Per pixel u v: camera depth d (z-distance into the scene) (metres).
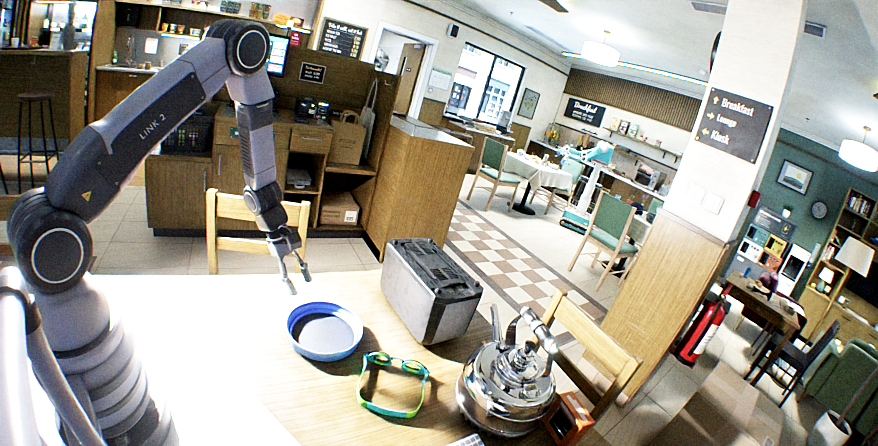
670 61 4.090
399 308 0.853
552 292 2.883
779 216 3.691
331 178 2.983
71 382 0.206
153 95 0.288
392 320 0.853
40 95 1.281
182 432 0.369
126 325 0.325
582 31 4.533
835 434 1.165
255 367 0.569
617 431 1.509
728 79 1.288
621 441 1.442
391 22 4.793
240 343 0.607
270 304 0.750
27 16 1.499
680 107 5.295
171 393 0.418
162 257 1.680
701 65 3.604
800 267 3.423
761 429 0.957
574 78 7.243
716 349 2.570
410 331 0.813
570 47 5.786
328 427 0.511
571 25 4.448
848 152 2.155
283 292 0.809
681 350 1.561
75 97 1.682
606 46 3.923
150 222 1.715
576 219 4.873
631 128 6.027
